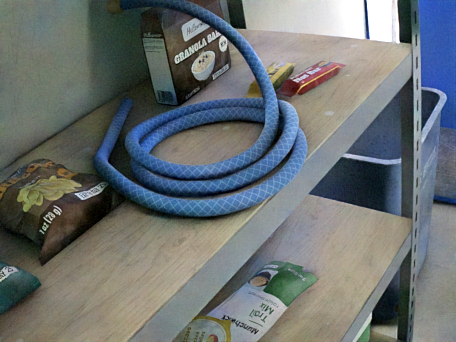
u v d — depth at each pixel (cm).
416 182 100.7
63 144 78.6
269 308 88.4
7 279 49.2
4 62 73.5
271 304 89.0
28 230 57.3
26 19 74.9
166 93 82.4
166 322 49.2
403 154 102.1
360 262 100.0
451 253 161.2
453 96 161.1
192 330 78.5
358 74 82.6
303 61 90.0
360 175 122.7
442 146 171.3
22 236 58.2
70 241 58.2
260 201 58.5
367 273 97.3
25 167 66.1
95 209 60.2
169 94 82.2
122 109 81.3
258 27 119.7
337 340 85.8
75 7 81.2
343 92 78.2
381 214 110.5
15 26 73.7
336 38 96.8
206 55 86.0
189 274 51.4
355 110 73.6
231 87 85.6
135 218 60.4
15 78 75.4
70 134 81.0
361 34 162.4
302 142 65.0
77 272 54.1
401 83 85.8
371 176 121.2
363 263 99.6
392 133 153.2
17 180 62.8
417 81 91.3
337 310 91.2
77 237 58.9
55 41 79.6
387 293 138.4
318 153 66.7
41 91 79.4
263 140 66.5
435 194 181.4
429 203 147.6
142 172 65.0
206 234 56.1
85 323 47.9
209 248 54.1
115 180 59.8
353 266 99.4
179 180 65.5
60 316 49.1
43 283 53.4
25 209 57.7
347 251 103.1
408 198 106.1
